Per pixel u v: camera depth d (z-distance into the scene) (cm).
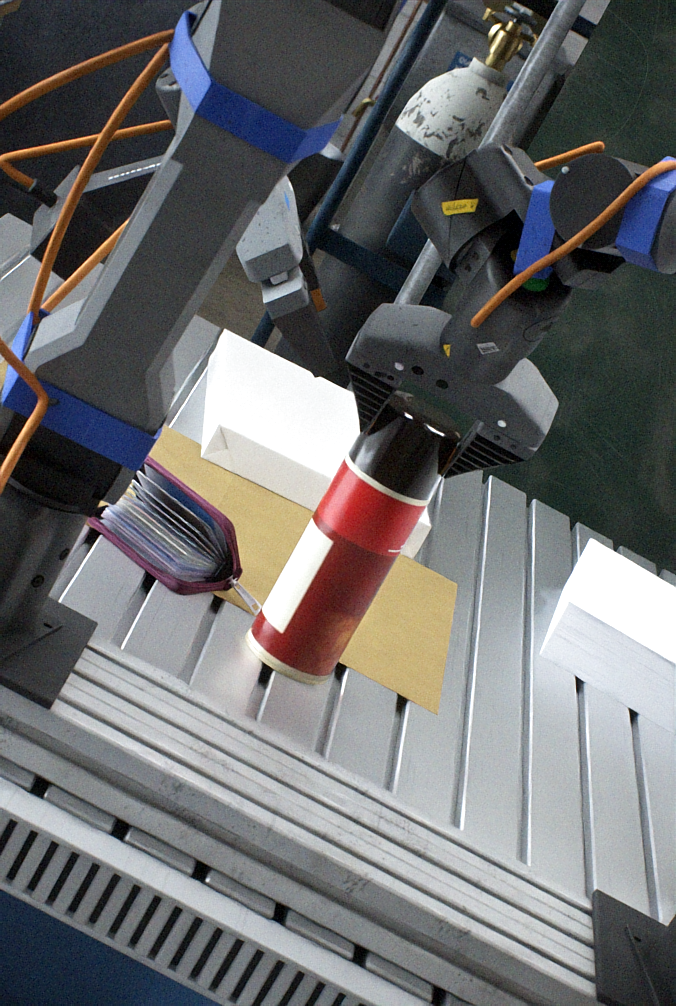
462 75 374.0
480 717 162.2
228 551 158.4
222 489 178.4
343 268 381.2
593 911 131.2
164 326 112.7
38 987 213.2
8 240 211.1
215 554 158.3
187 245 108.8
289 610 150.1
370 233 378.2
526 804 153.2
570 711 172.9
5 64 436.1
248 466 183.0
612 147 236.3
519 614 187.8
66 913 119.1
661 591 195.6
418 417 145.6
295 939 120.4
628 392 244.3
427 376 138.7
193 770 122.9
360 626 166.5
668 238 125.4
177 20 430.5
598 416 245.3
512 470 248.0
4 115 106.7
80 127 438.5
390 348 138.1
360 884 121.3
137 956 119.1
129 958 225.8
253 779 124.8
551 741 165.1
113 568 152.8
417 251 362.0
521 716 170.2
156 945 119.3
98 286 112.5
